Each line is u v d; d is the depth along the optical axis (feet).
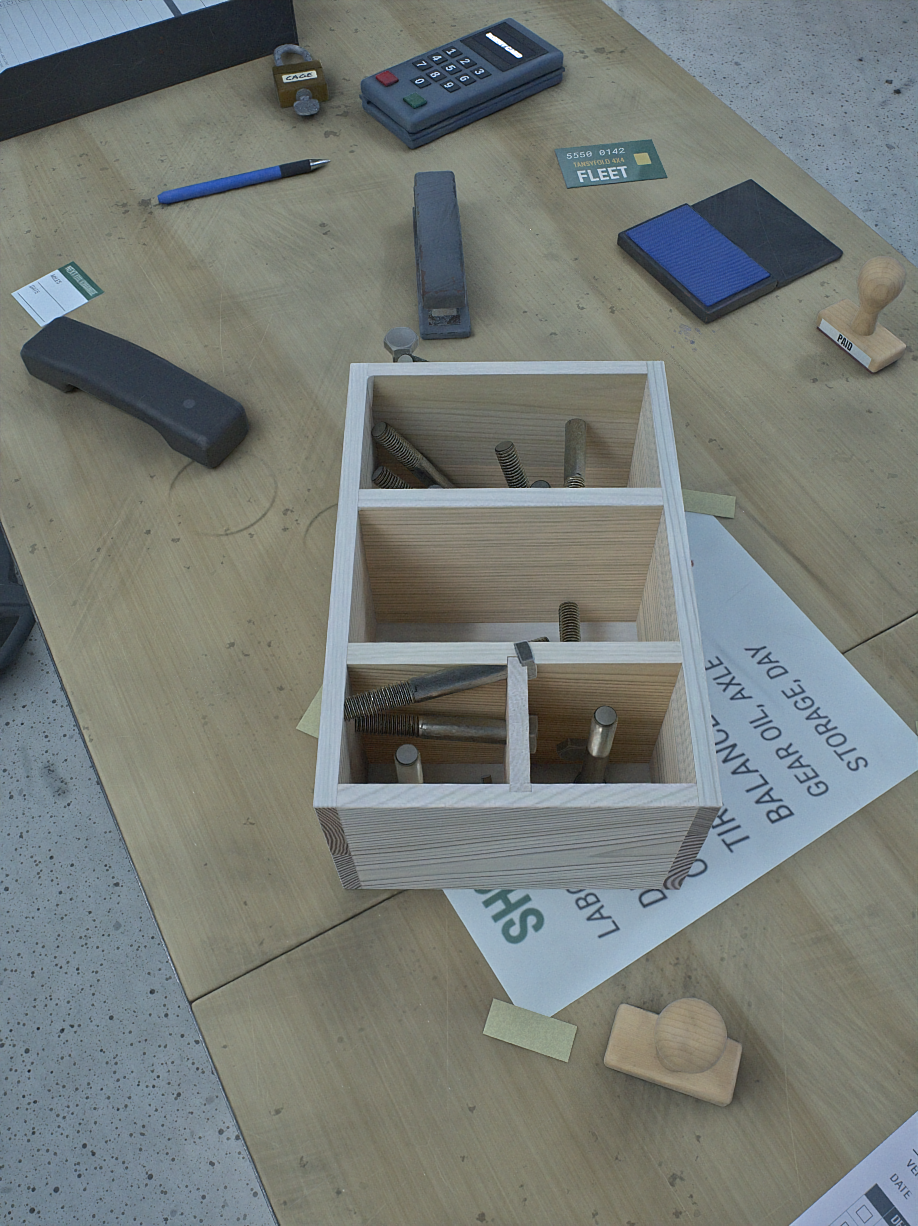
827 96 8.325
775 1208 1.584
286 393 2.487
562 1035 1.722
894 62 8.573
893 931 1.802
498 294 2.652
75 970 4.842
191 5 3.375
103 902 5.009
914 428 2.397
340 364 2.534
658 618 1.860
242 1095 1.685
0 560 5.440
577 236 2.764
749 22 8.914
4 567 5.417
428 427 2.095
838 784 1.945
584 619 2.119
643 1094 1.675
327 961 1.795
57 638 2.144
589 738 1.739
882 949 1.786
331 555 2.239
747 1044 1.711
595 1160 1.626
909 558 2.209
